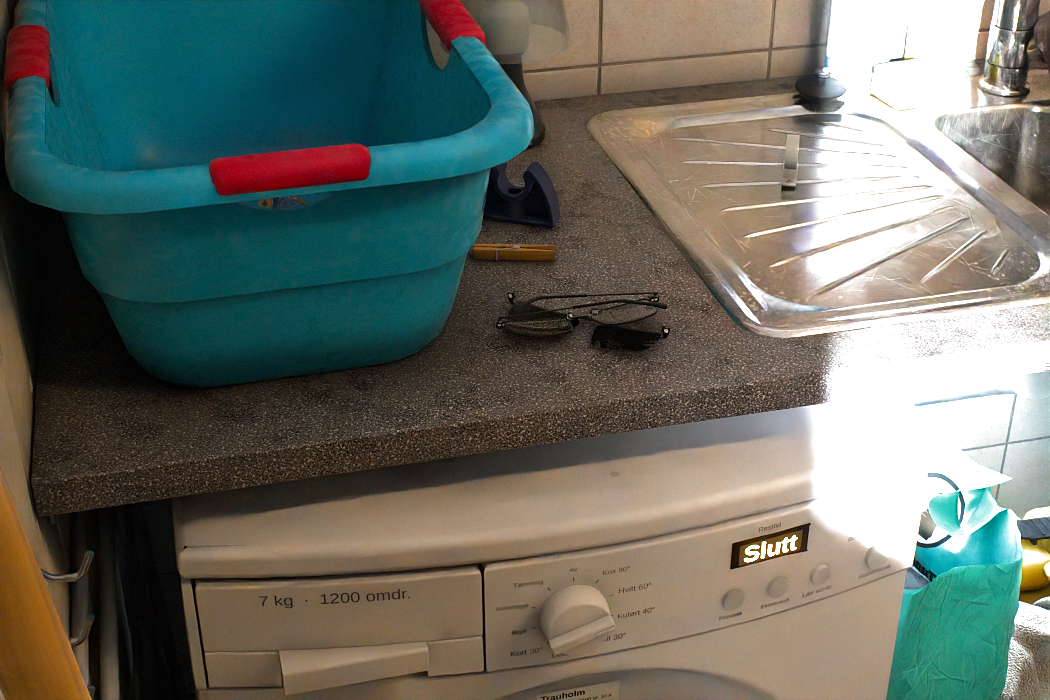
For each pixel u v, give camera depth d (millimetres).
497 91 1110
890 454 1202
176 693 1701
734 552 1176
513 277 1295
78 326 1225
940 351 1185
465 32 1217
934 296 1258
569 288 1278
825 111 1632
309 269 1072
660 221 1385
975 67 1740
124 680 1664
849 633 1289
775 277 1303
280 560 1095
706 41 1671
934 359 1180
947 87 1624
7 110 1217
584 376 1155
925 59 1660
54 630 460
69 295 1270
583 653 1152
